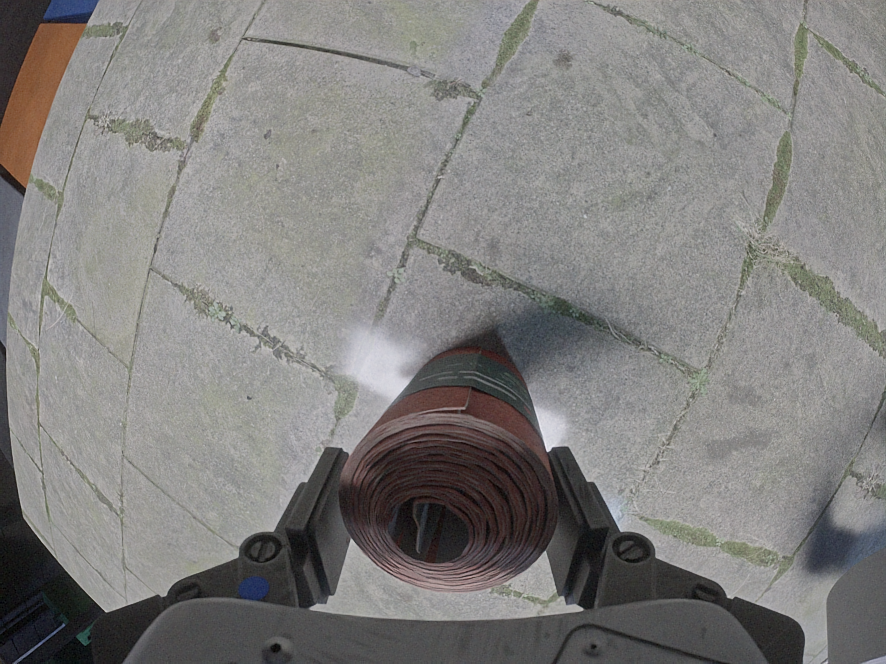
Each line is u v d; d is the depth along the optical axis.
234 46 0.185
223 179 0.194
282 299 0.194
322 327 0.192
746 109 0.141
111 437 0.237
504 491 0.088
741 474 0.161
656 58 0.148
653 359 0.166
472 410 0.092
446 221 0.176
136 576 0.260
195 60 0.191
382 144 0.177
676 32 0.143
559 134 0.163
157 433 0.224
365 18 0.171
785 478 0.155
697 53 0.143
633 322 0.166
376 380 0.190
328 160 0.183
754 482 0.160
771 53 0.132
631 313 0.166
